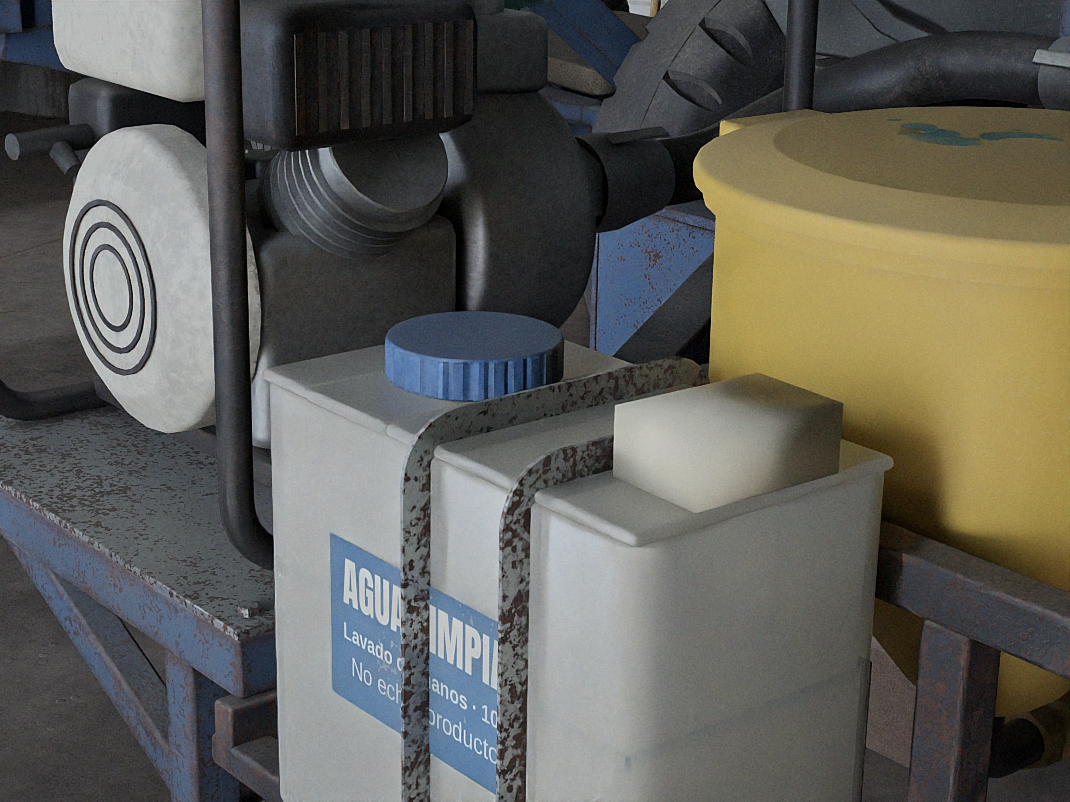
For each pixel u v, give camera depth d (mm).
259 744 1189
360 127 1232
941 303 970
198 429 1429
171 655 1252
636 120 3503
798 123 1172
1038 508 985
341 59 1206
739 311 1076
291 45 1187
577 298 1482
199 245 1266
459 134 1403
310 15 1194
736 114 1670
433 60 1252
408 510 935
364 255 1326
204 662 1212
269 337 1306
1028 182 1014
